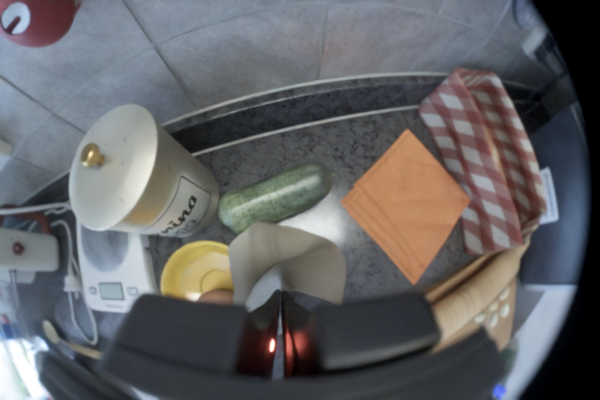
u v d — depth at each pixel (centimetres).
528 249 12.9
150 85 17.9
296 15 13.5
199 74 18.6
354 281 23.2
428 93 23.4
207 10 11.8
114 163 13.6
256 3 12.0
